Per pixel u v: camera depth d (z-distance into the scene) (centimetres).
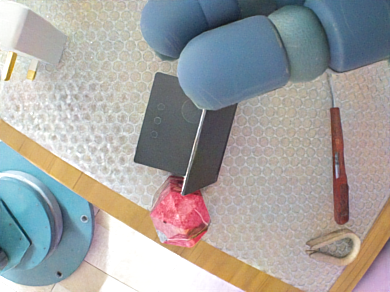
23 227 94.8
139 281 114.0
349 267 32.6
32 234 95.2
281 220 31.3
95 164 29.4
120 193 29.9
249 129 30.2
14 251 93.7
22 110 28.4
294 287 32.3
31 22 19.5
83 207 105.1
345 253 32.4
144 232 30.4
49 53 24.6
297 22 5.0
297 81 5.6
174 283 95.0
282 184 31.0
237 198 30.8
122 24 28.4
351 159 31.3
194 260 31.1
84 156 29.3
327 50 5.1
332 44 5.1
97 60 28.5
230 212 30.8
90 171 29.5
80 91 28.7
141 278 113.9
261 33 5.1
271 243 31.5
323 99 30.5
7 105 28.2
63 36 26.3
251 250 31.4
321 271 32.3
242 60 5.1
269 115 30.2
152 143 28.5
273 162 30.7
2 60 27.7
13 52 22.2
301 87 30.2
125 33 28.5
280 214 31.3
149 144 28.5
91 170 29.5
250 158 30.5
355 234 30.5
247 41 5.1
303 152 30.8
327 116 30.7
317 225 31.7
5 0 17.8
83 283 112.5
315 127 30.7
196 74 5.3
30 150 28.8
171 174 30.1
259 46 5.1
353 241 31.1
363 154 31.4
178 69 5.6
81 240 106.1
